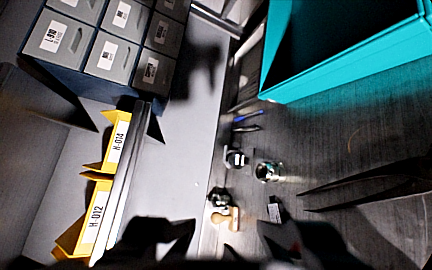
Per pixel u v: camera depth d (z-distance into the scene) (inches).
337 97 10.08
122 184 9.26
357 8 10.15
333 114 10.06
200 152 19.99
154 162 17.67
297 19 14.93
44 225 13.52
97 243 8.38
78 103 15.74
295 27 14.92
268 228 4.47
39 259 13.12
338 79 9.54
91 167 9.96
